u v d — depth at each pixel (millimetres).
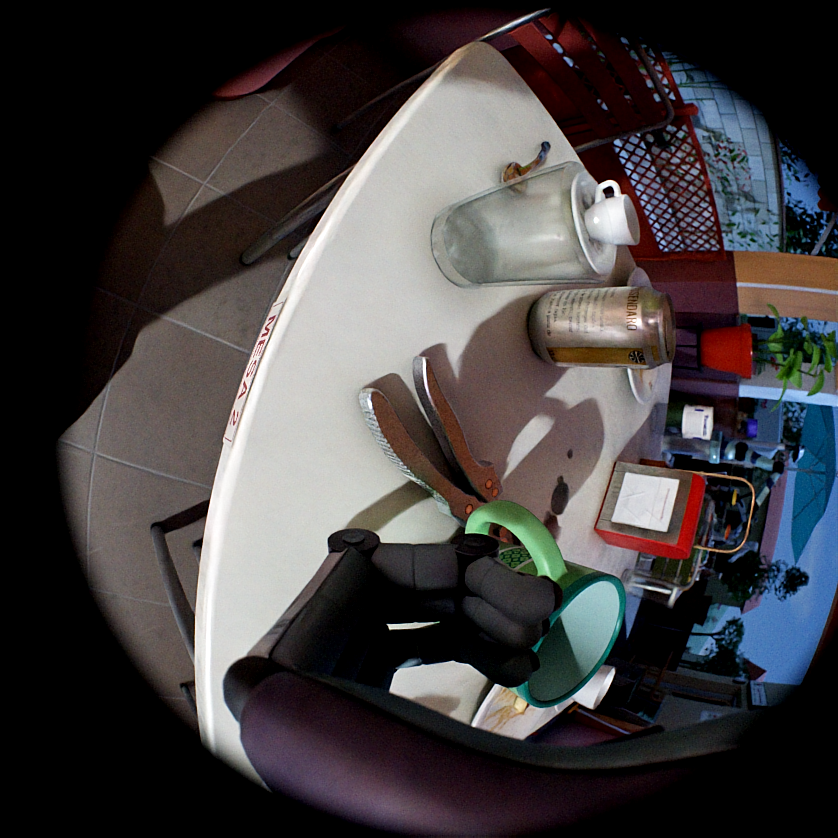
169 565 462
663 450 2937
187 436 674
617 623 208
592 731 2678
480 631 107
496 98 253
